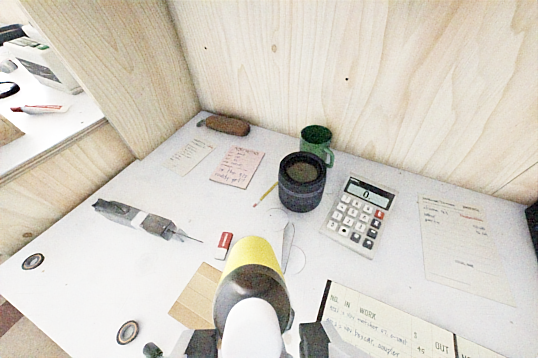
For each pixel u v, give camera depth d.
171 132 0.703
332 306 0.381
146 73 0.565
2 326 1.043
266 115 0.678
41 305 0.407
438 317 0.378
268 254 0.143
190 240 0.478
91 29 0.441
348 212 0.484
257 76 0.590
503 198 0.527
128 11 0.487
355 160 0.619
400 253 0.449
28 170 0.444
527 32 0.331
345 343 0.082
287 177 0.426
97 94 0.484
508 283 0.409
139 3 0.501
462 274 0.419
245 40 0.531
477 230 0.475
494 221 0.490
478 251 0.447
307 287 0.413
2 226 0.449
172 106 0.673
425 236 0.469
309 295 0.404
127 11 0.485
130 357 0.354
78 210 0.535
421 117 0.476
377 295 0.401
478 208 0.510
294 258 0.448
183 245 0.471
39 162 0.454
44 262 0.456
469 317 0.378
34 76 0.604
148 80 0.576
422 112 0.468
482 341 0.358
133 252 0.464
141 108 0.585
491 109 0.413
